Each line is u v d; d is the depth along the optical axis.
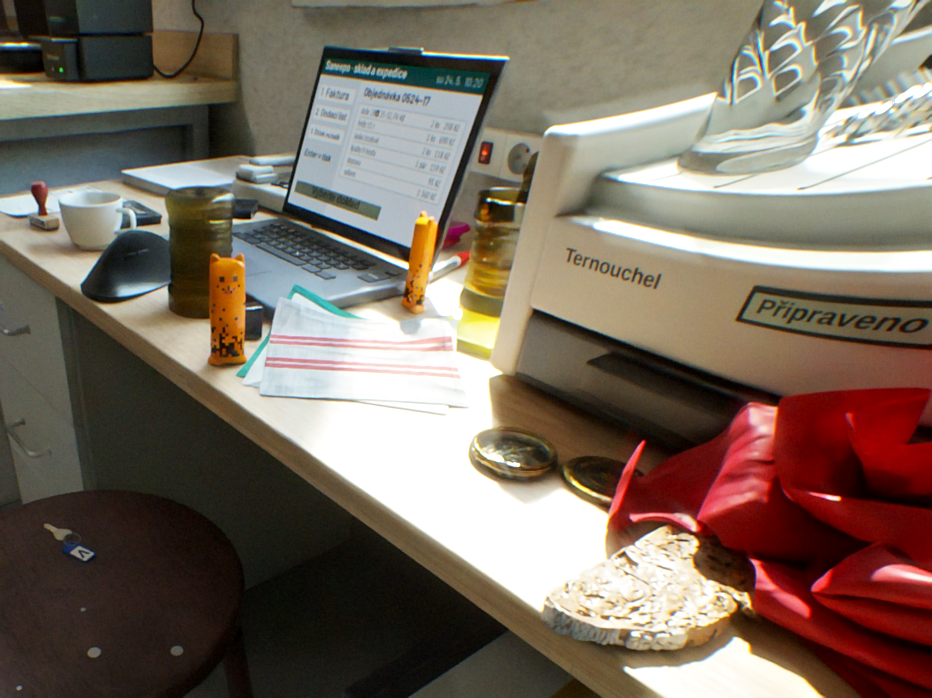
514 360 0.618
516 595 0.409
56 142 1.365
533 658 0.705
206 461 1.244
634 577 0.402
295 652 1.364
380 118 0.868
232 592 0.829
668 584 0.396
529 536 0.452
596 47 0.875
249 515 1.389
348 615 1.448
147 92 1.343
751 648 0.375
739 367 0.467
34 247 0.967
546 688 0.674
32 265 0.923
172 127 1.488
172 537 0.913
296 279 0.813
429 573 1.451
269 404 0.598
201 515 0.954
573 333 0.557
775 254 0.450
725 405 0.470
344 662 1.345
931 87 0.549
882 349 0.418
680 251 0.476
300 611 1.456
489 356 0.677
